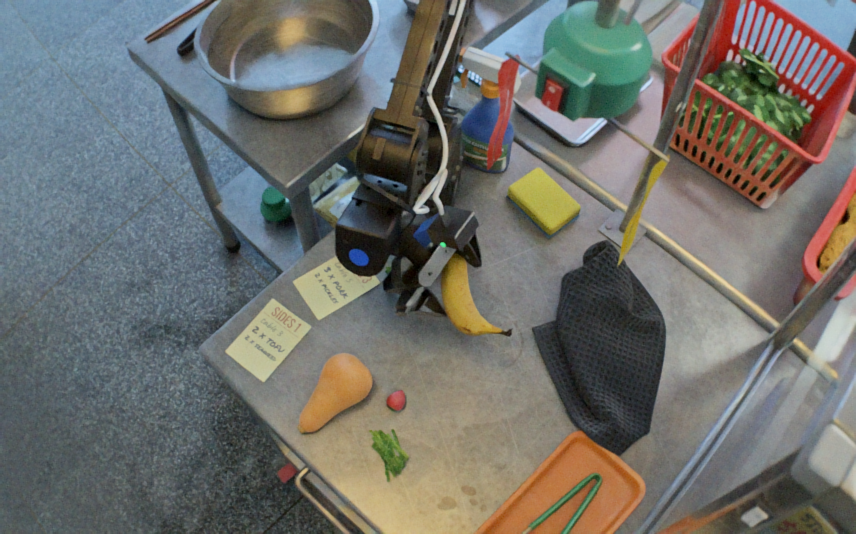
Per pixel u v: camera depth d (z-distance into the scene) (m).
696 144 1.122
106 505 1.507
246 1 1.158
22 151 2.043
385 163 0.797
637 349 0.989
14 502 1.474
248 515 1.521
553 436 0.941
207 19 1.097
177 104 1.360
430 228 0.814
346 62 1.035
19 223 1.902
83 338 1.724
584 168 1.162
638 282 1.055
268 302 1.034
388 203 0.825
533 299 1.043
